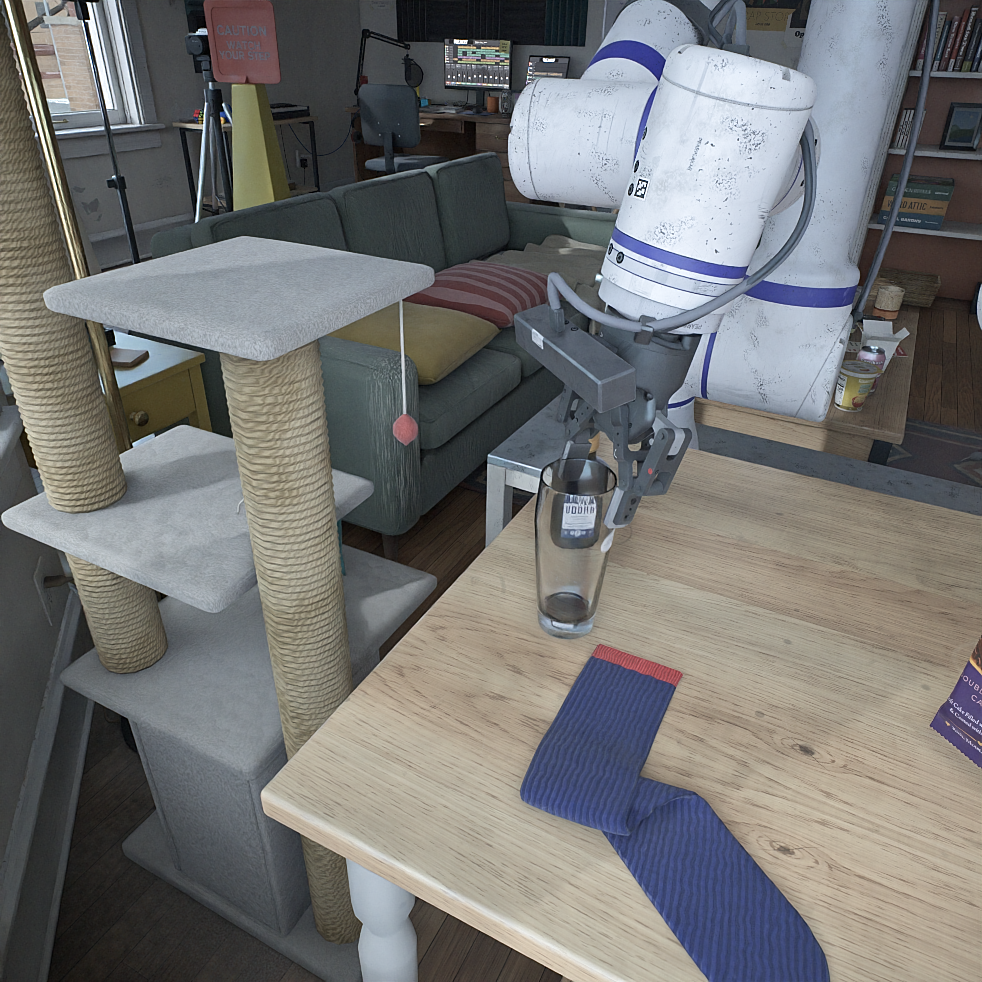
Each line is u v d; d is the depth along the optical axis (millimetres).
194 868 1201
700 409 1984
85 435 899
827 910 488
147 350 1718
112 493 953
